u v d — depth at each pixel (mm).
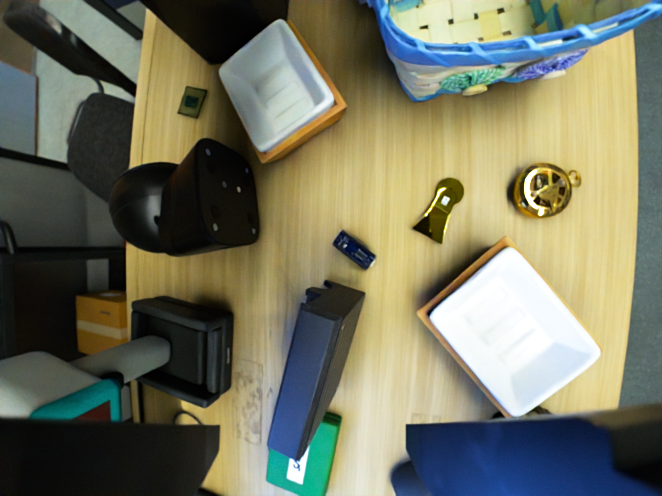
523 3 216
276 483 277
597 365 213
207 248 235
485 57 135
